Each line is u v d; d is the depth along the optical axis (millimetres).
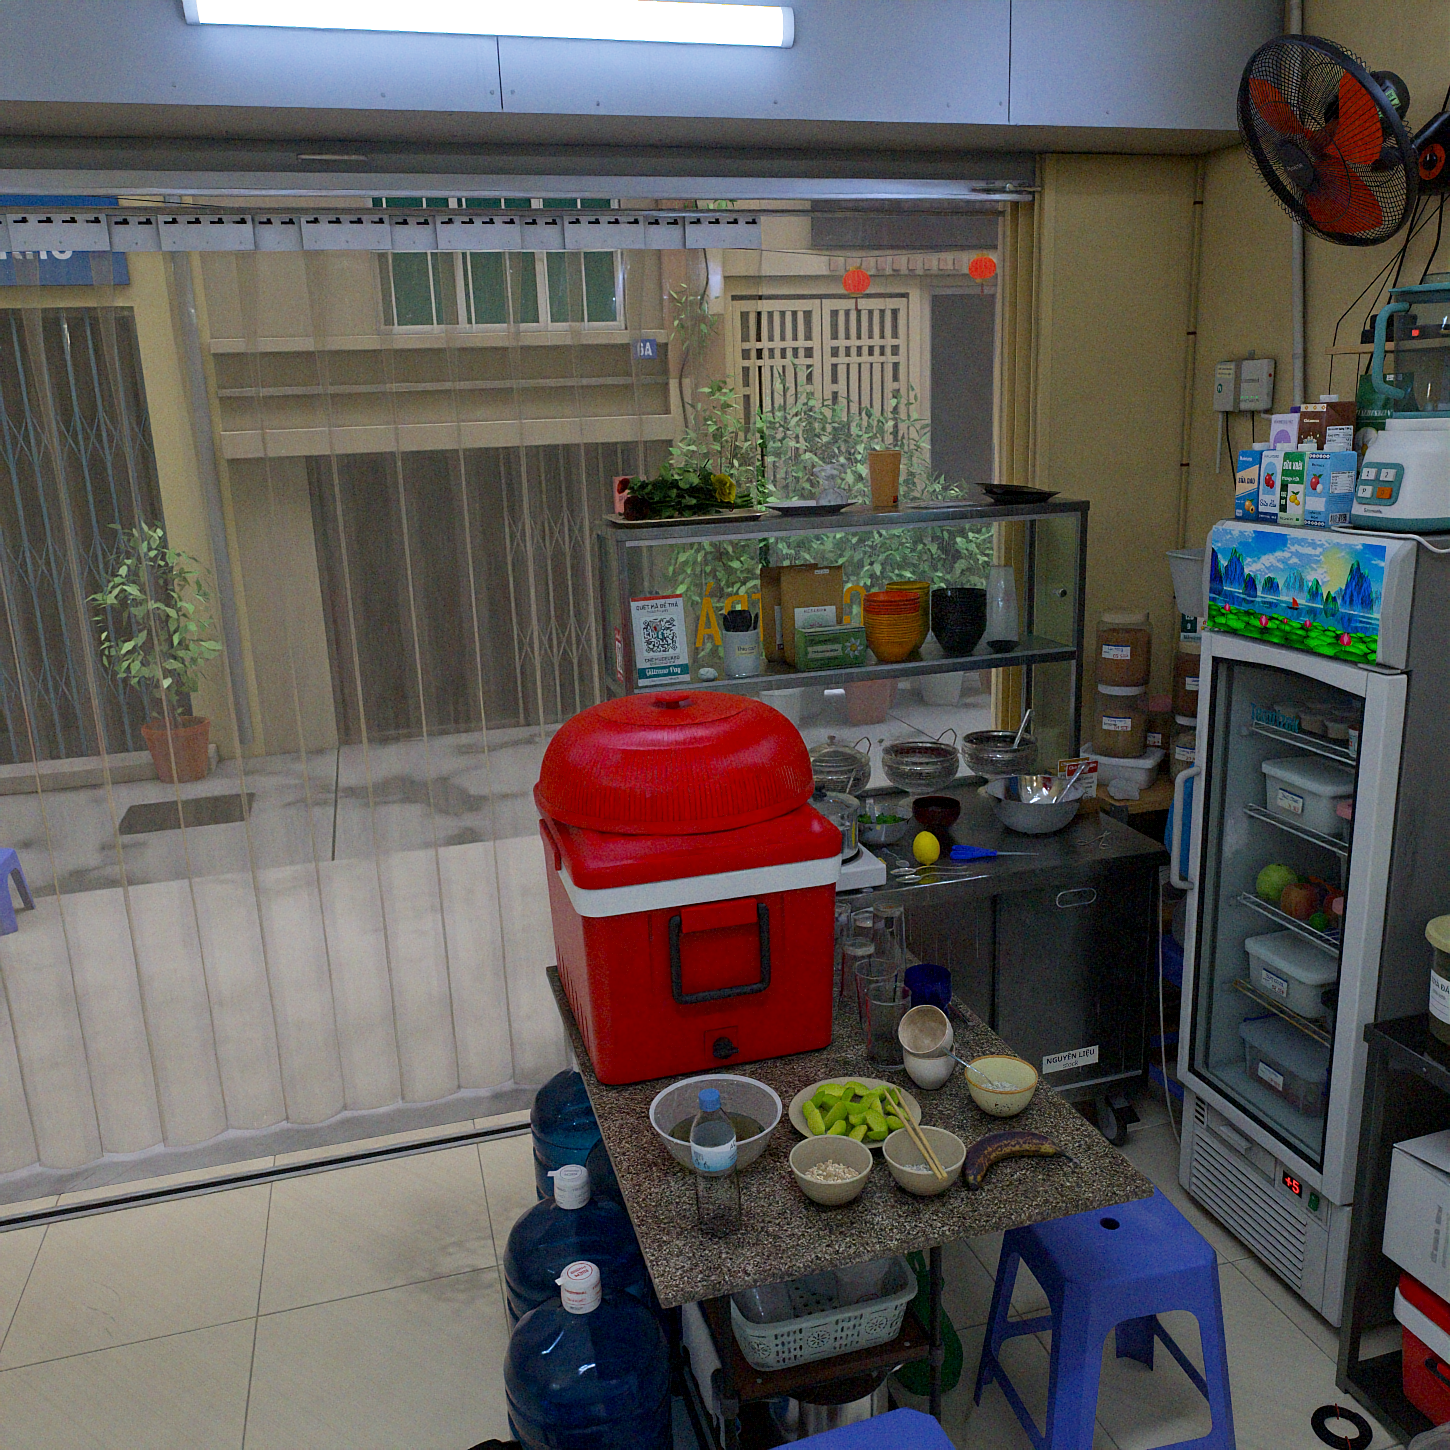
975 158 3157
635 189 2944
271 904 4927
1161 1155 3088
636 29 2554
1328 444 2291
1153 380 3405
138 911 4907
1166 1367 2417
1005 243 3402
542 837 2253
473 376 7001
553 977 2491
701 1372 2068
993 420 7793
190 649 6496
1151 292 3345
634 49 2586
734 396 6988
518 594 8541
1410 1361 2231
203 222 2808
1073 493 3416
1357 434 2386
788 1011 2123
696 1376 2127
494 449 7182
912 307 7591
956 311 9156
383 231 2914
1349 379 2889
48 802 6410
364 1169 3156
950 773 3210
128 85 2356
